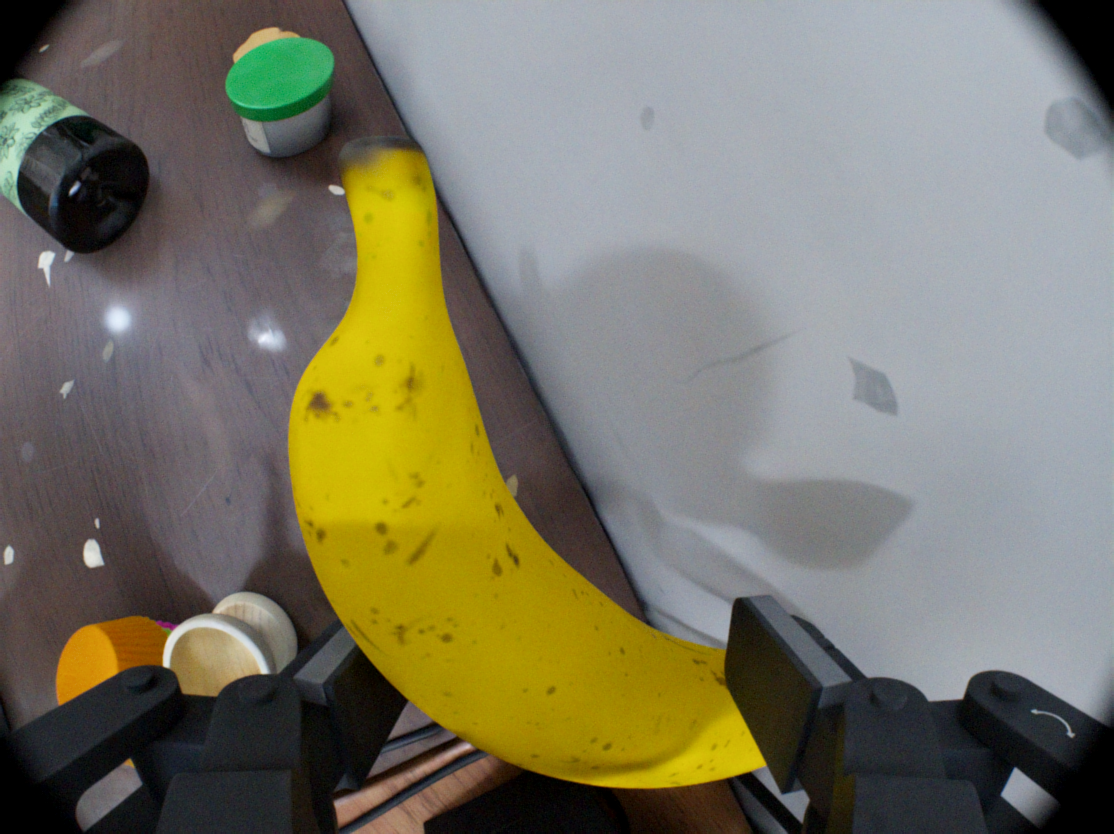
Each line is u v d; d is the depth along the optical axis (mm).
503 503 67
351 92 233
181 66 197
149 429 177
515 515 71
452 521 57
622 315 152
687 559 184
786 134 72
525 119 144
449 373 58
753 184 85
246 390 197
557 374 220
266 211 210
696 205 102
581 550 238
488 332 239
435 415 56
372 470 51
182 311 190
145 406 178
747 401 117
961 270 54
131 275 181
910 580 86
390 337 53
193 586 175
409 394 53
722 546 157
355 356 51
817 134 66
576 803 171
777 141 74
